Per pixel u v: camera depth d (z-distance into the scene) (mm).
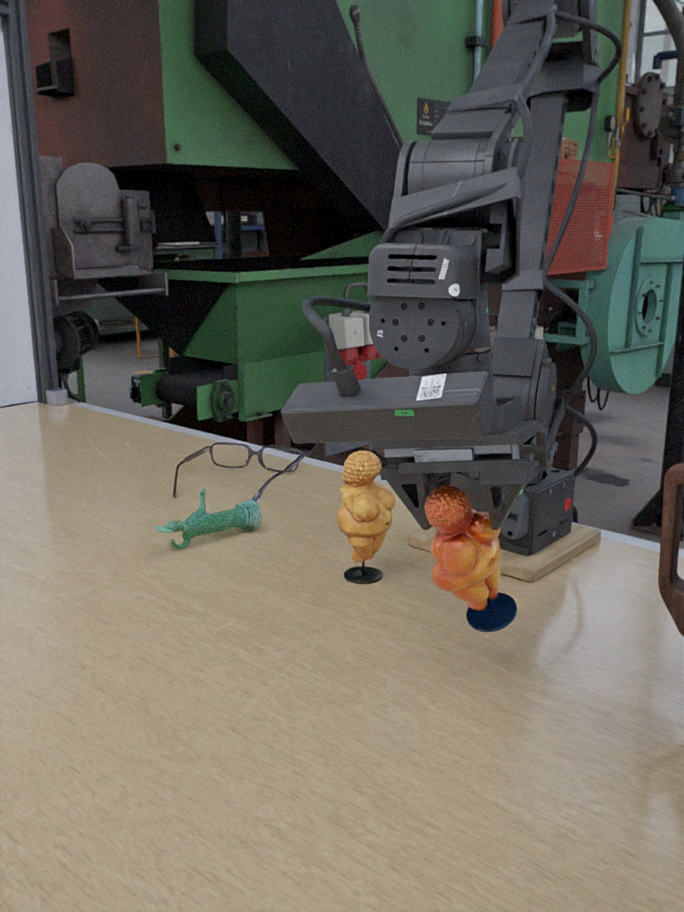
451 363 577
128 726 593
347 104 2433
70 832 491
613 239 3647
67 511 1021
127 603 780
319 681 649
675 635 720
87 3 2268
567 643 706
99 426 1428
